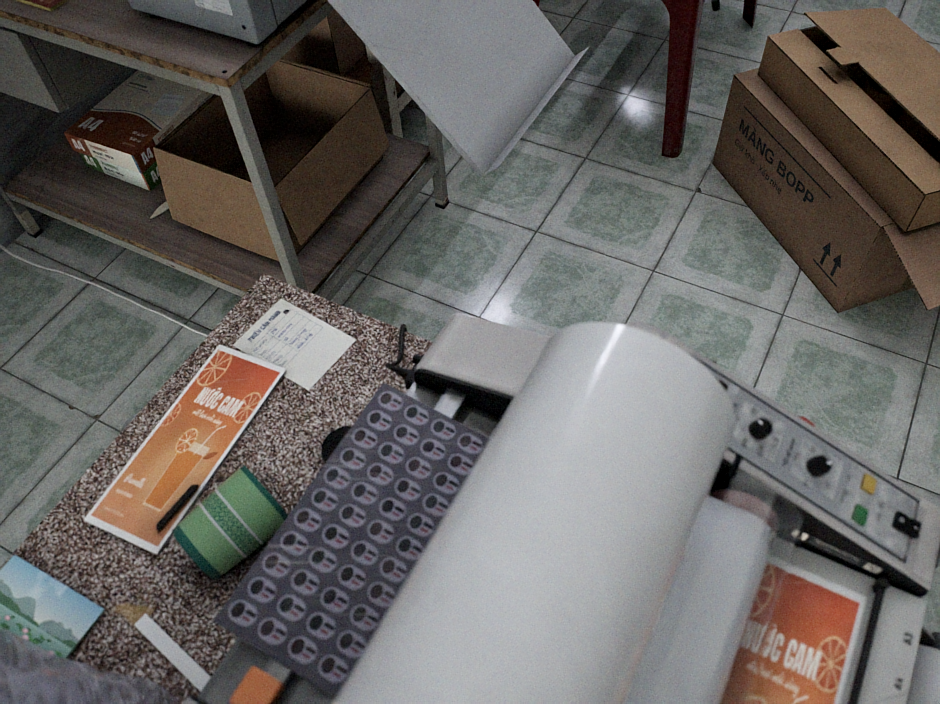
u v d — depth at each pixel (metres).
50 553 0.980
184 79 1.219
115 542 0.985
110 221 1.804
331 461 0.827
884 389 1.630
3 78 1.492
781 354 1.696
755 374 1.669
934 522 0.771
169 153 1.622
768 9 2.476
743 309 1.774
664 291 1.817
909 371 1.653
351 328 1.168
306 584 0.758
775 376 1.663
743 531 0.713
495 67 1.306
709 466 0.593
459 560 0.516
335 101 1.811
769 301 1.783
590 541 0.513
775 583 0.756
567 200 2.011
